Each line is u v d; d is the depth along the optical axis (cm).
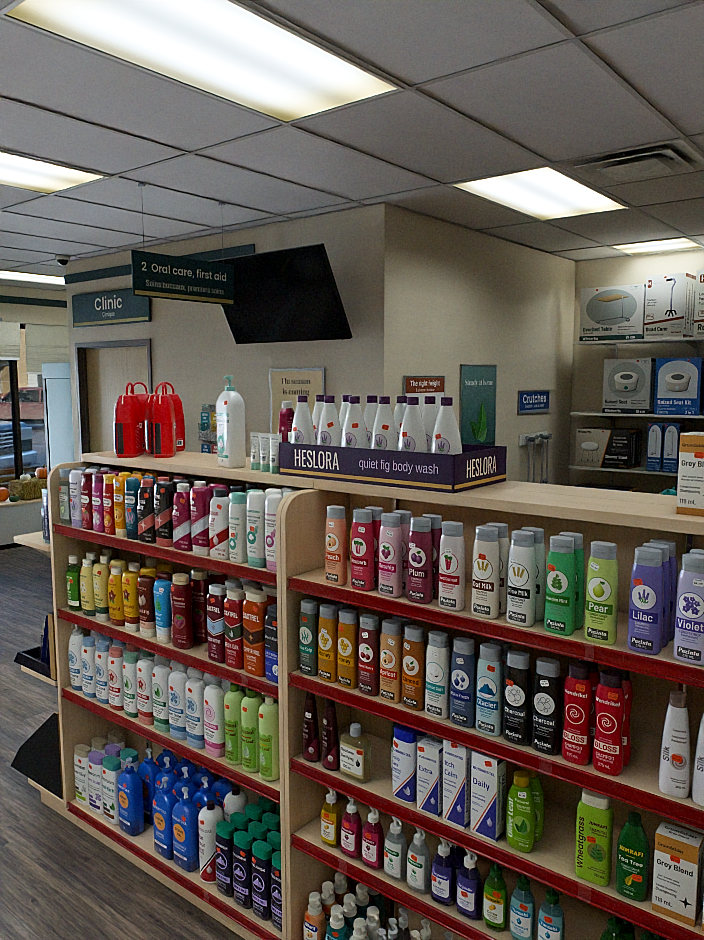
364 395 461.7
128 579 261.3
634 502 175.3
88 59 242.0
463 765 179.6
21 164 358.2
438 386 497.1
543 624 168.1
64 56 239.7
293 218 484.2
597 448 629.6
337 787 204.8
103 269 619.9
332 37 227.1
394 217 447.6
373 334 453.0
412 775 190.7
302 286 441.9
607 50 237.0
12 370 839.9
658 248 599.1
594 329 621.8
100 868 277.6
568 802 192.2
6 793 328.2
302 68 248.6
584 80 260.7
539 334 615.7
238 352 529.0
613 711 155.1
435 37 227.4
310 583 203.4
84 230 519.9
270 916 233.1
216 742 239.0
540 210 461.2
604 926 180.9
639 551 148.8
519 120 301.2
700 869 149.6
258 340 490.1
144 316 588.1
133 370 620.1
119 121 300.5
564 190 412.1
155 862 264.6
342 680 201.9
